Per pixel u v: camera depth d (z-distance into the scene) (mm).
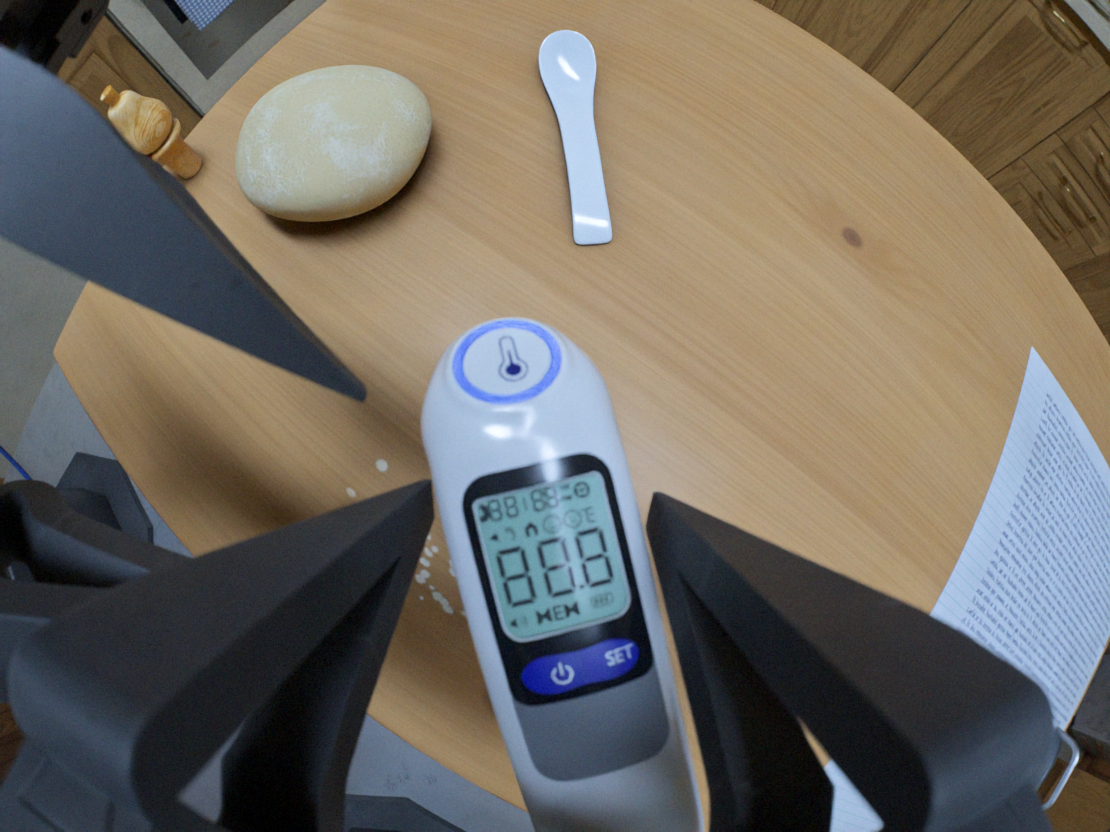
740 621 56
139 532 349
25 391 773
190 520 212
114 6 475
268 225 229
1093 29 317
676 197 232
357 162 184
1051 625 207
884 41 831
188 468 215
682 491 217
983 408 223
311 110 173
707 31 247
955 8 589
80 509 306
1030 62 542
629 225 230
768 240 230
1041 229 887
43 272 690
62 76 493
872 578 213
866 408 222
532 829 335
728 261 229
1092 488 218
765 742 55
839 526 215
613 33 245
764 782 50
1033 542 214
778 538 215
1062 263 894
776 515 216
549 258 227
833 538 215
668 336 224
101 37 518
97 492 352
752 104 240
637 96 239
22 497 55
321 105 173
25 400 783
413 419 219
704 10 250
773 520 216
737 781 51
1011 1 454
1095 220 685
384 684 205
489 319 224
